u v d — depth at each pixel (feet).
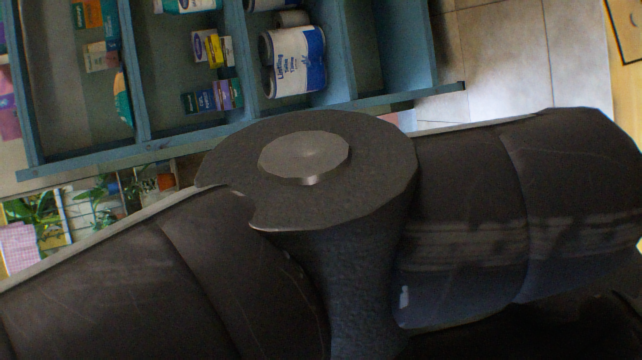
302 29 5.427
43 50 5.033
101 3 4.360
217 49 4.940
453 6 5.685
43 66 5.057
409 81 6.084
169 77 5.632
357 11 6.437
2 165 5.005
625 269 0.169
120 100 4.756
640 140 1.456
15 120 4.234
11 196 5.078
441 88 5.728
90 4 4.810
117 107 4.874
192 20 5.645
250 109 4.905
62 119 5.218
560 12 4.320
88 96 5.301
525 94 5.013
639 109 1.434
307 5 5.698
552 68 4.594
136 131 4.945
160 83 5.601
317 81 5.605
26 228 12.526
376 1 6.302
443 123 6.417
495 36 5.199
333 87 5.583
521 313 0.167
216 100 5.091
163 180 15.865
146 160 5.649
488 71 5.439
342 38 5.184
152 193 16.608
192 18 5.642
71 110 5.246
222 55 4.952
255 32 5.955
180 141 4.668
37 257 12.730
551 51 4.550
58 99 5.172
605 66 4.018
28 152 4.136
